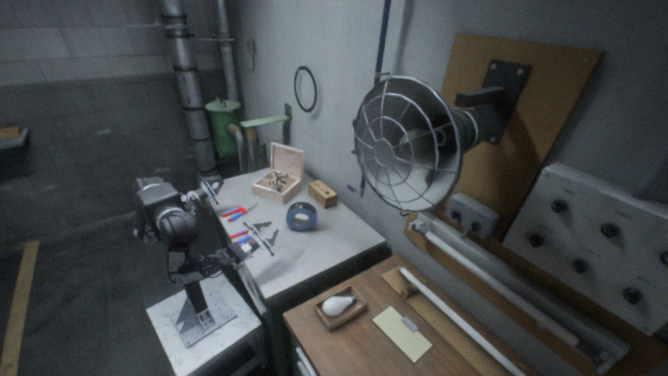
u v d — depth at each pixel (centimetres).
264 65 196.0
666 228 53.9
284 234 137.1
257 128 244.1
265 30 179.7
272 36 174.5
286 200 157.6
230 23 224.9
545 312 79.4
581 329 73.0
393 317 104.8
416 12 91.1
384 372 89.4
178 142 273.8
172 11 196.6
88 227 261.0
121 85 227.4
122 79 225.9
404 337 98.6
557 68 64.5
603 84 60.5
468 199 91.4
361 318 104.6
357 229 142.3
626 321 63.6
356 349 95.0
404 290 110.2
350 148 142.5
